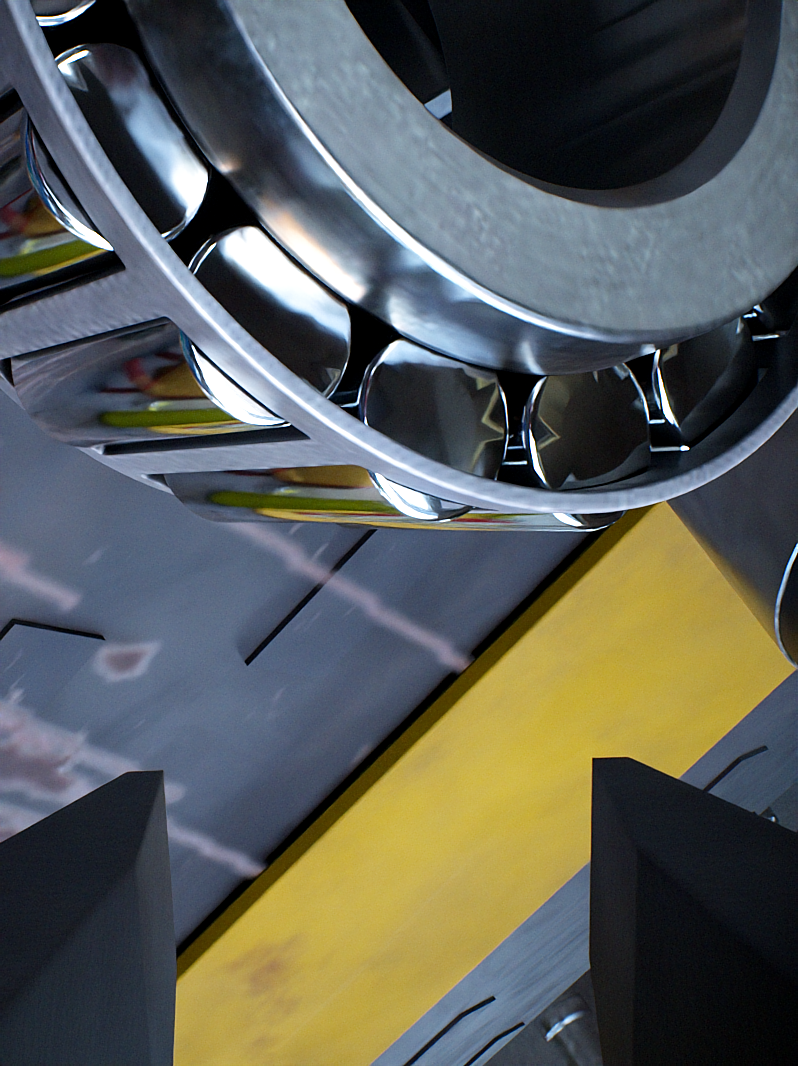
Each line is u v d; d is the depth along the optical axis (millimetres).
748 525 333
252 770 494
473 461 231
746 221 242
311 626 461
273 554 440
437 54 307
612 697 530
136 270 211
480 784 531
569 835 573
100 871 92
